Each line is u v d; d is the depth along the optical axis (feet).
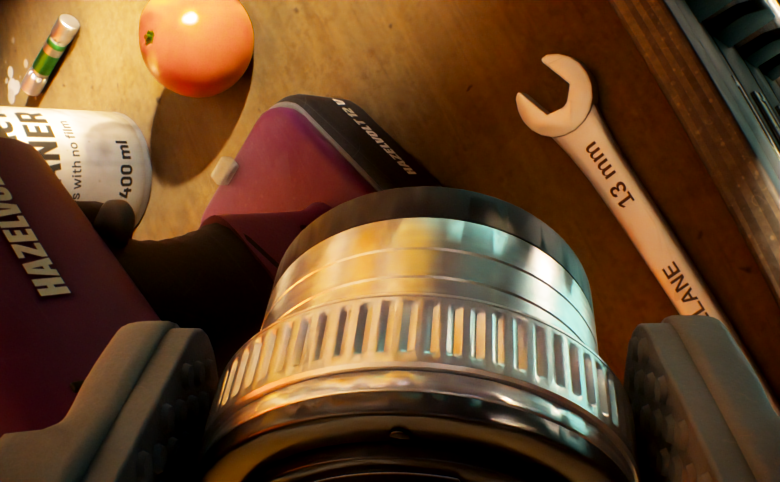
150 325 0.315
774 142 1.145
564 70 0.931
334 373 0.250
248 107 1.230
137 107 1.374
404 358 0.246
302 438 0.245
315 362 0.254
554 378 0.254
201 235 0.785
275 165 0.985
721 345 0.284
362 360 0.248
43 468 0.227
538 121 0.952
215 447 0.263
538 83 0.972
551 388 0.249
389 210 0.320
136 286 0.627
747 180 0.781
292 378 0.254
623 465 0.259
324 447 0.248
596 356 0.278
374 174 0.959
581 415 0.253
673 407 0.265
